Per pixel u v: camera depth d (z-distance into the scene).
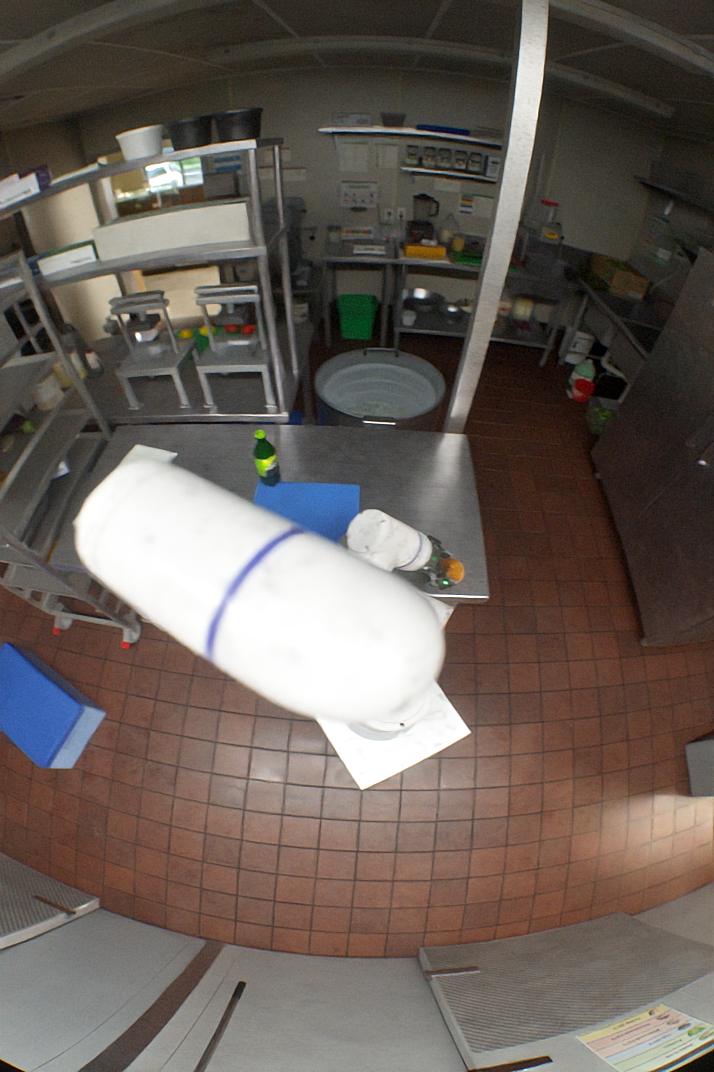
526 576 2.043
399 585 0.253
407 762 0.876
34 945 0.471
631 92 0.751
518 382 3.014
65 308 2.540
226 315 1.198
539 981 0.543
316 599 0.221
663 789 1.321
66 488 1.326
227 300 1.153
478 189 2.338
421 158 2.099
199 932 0.989
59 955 0.482
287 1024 0.422
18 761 1.385
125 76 0.905
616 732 1.538
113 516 0.256
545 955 0.726
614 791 1.363
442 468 1.287
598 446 2.238
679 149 1.316
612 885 1.053
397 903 1.131
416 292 3.212
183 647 1.819
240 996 0.508
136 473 0.278
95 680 1.691
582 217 2.359
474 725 1.619
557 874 1.148
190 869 1.196
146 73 0.964
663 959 0.400
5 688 1.402
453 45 0.780
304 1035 0.364
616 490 2.038
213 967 0.739
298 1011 0.509
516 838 1.288
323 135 2.012
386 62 1.295
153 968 0.624
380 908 1.119
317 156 2.188
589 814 1.313
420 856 1.270
